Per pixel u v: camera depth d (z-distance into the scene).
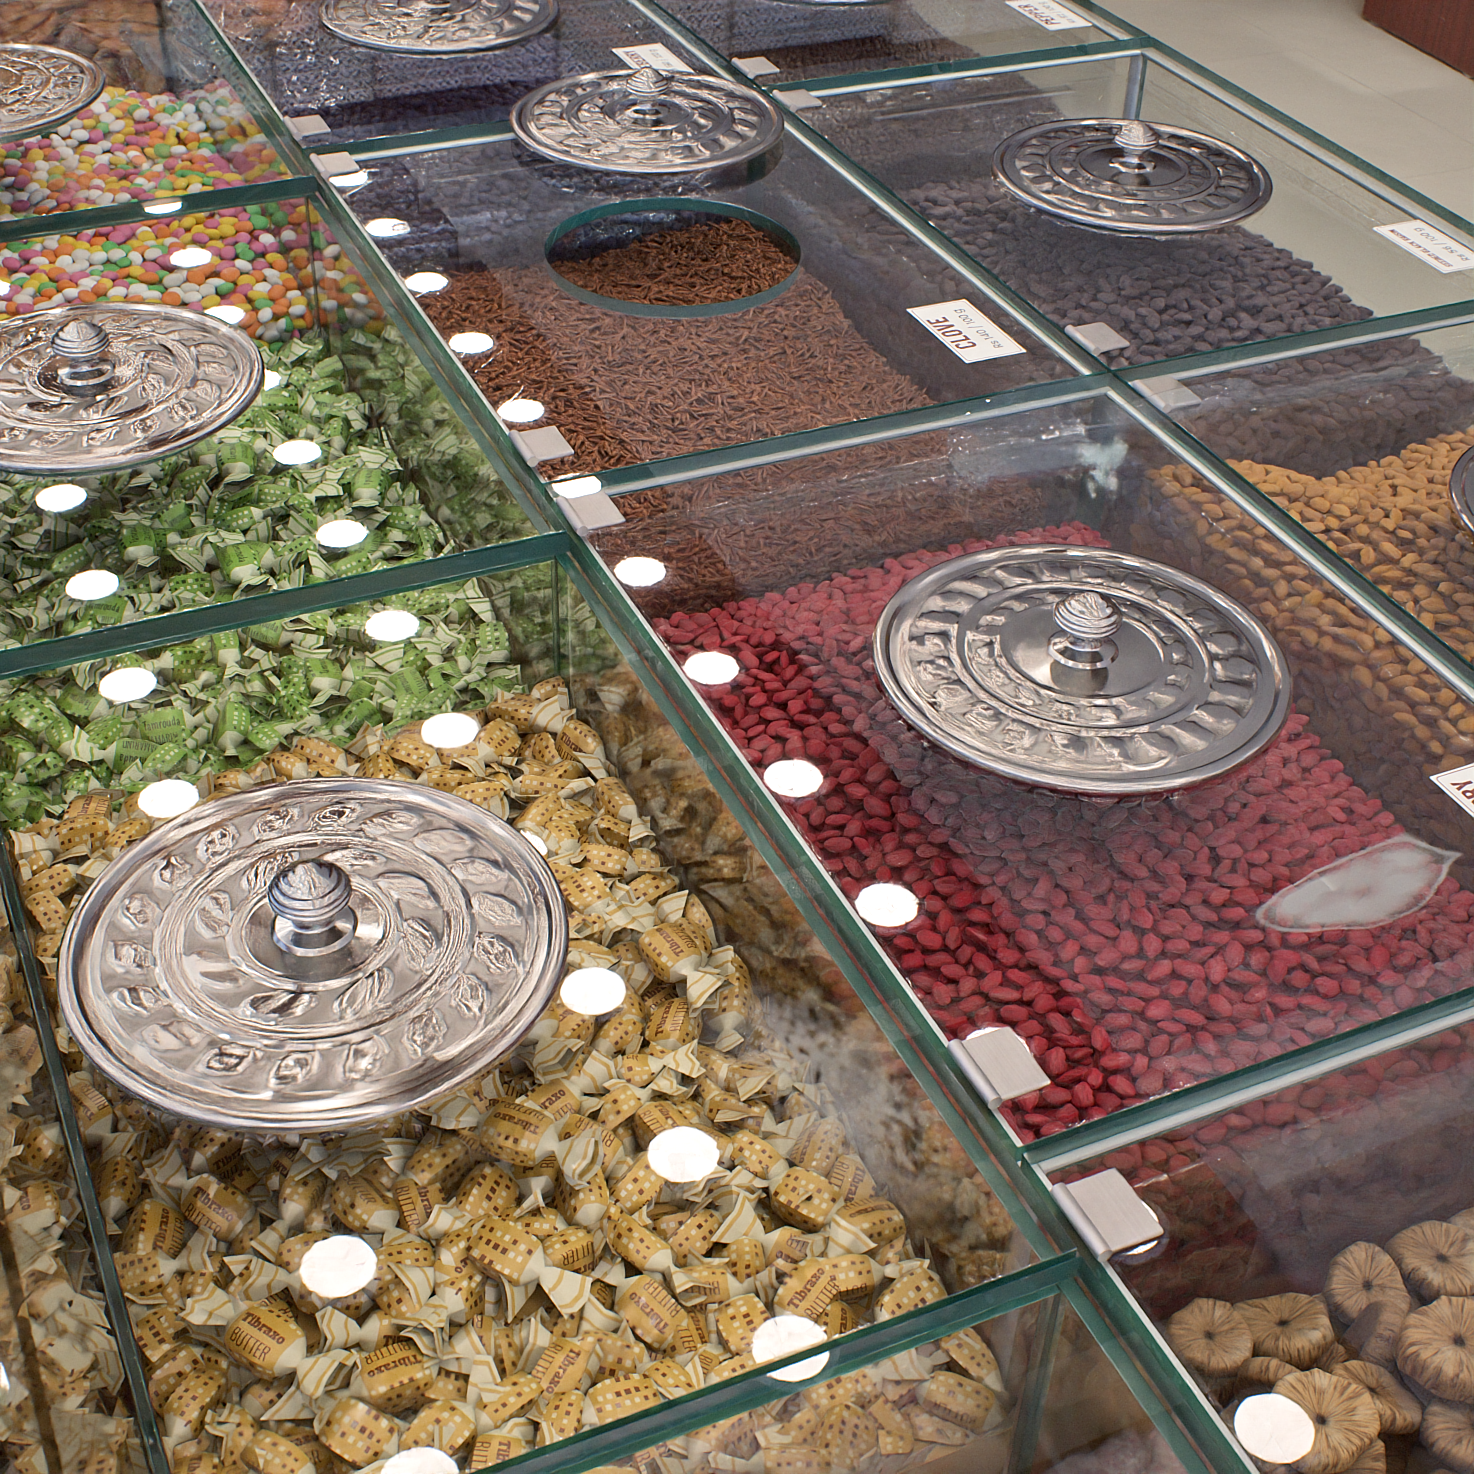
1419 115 3.871
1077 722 0.760
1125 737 0.755
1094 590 0.780
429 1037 0.624
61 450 0.897
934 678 0.780
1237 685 0.782
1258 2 4.373
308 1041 0.620
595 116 1.203
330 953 0.647
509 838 0.699
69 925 0.658
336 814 0.705
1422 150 3.726
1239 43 4.156
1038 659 0.788
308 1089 0.607
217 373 0.953
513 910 0.670
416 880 0.677
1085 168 1.180
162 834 0.695
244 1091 0.605
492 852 0.694
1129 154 1.177
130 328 0.986
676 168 1.151
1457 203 3.535
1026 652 0.792
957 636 0.801
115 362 0.954
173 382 0.946
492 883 0.680
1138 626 0.809
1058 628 0.804
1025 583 0.834
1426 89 3.984
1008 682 0.777
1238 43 4.156
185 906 0.666
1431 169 3.654
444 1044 0.623
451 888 0.677
